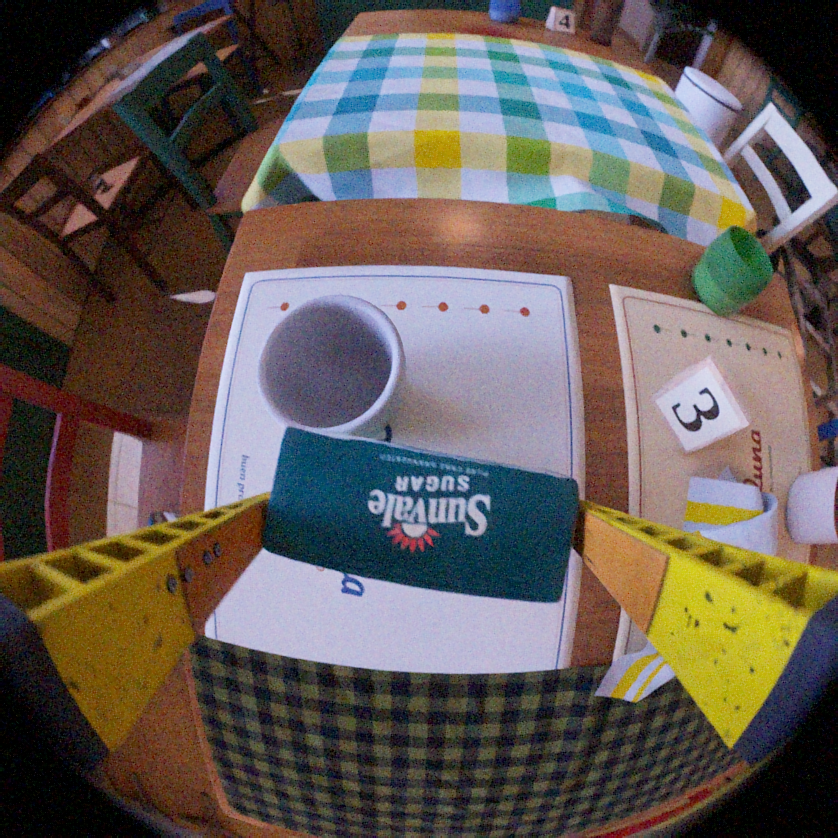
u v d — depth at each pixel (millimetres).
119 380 1113
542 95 392
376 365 283
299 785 215
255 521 102
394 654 251
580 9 1058
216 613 259
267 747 227
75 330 1176
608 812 187
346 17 1090
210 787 743
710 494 258
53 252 919
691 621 51
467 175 395
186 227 1259
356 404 285
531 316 307
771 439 274
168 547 60
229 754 222
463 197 406
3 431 272
